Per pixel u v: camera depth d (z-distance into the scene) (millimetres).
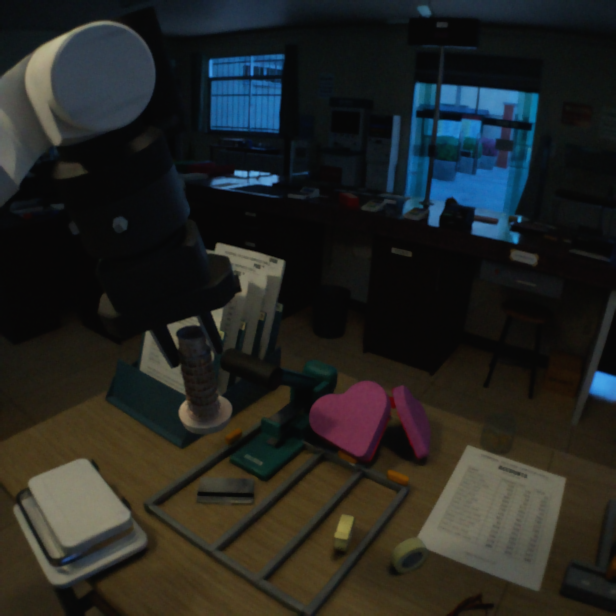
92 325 2979
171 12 6187
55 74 229
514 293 2822
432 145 2848
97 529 595
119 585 588
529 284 2177
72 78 236
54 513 613
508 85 5940
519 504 769
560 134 5730
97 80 246
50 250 2804
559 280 2123
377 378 2655
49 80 232
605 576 576
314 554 674
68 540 569
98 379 2467
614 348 2543
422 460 887
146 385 951
